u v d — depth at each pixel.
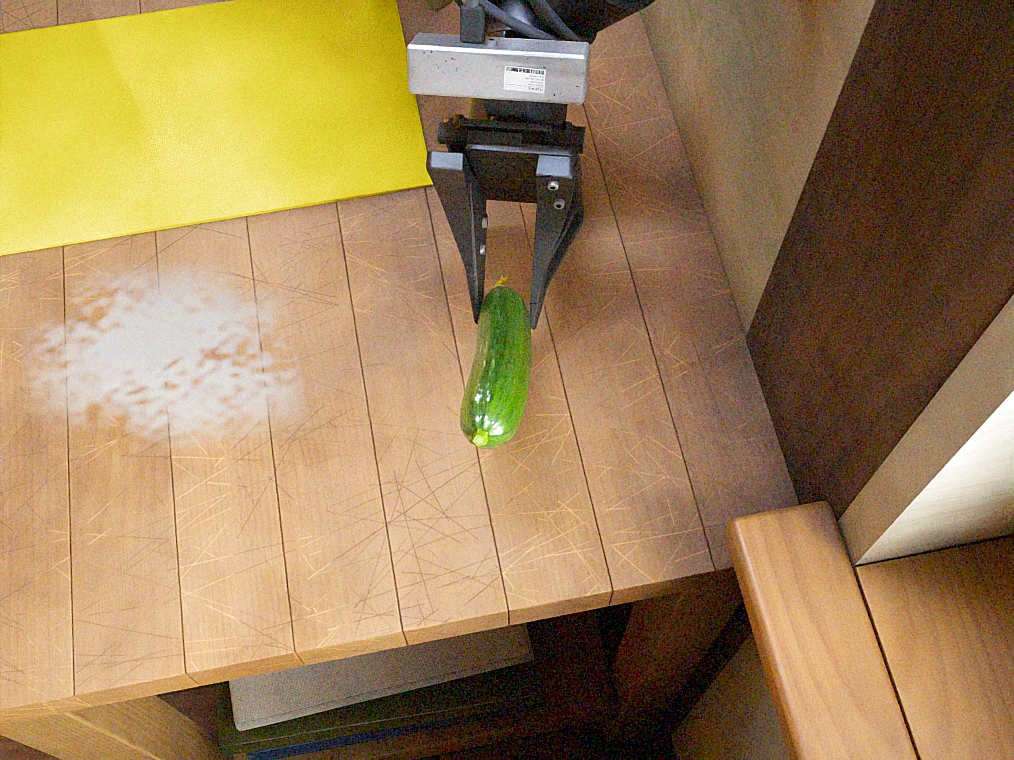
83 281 0.756
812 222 0.584
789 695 0.583
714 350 0.733
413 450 0.702
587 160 0.800
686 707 1.163
